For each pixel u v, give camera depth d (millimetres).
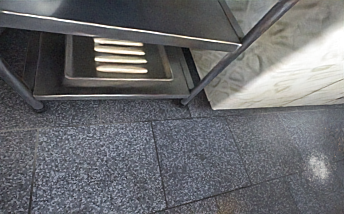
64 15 296
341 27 377
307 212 787
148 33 353
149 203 596
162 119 771
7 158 528
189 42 401
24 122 589
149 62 723
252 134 905
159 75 707
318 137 1074
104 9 336
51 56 592
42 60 574
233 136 857
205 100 911
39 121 606
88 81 592
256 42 577
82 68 606
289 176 852
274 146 916
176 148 727
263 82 591
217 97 790
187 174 689
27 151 553
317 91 828
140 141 690
